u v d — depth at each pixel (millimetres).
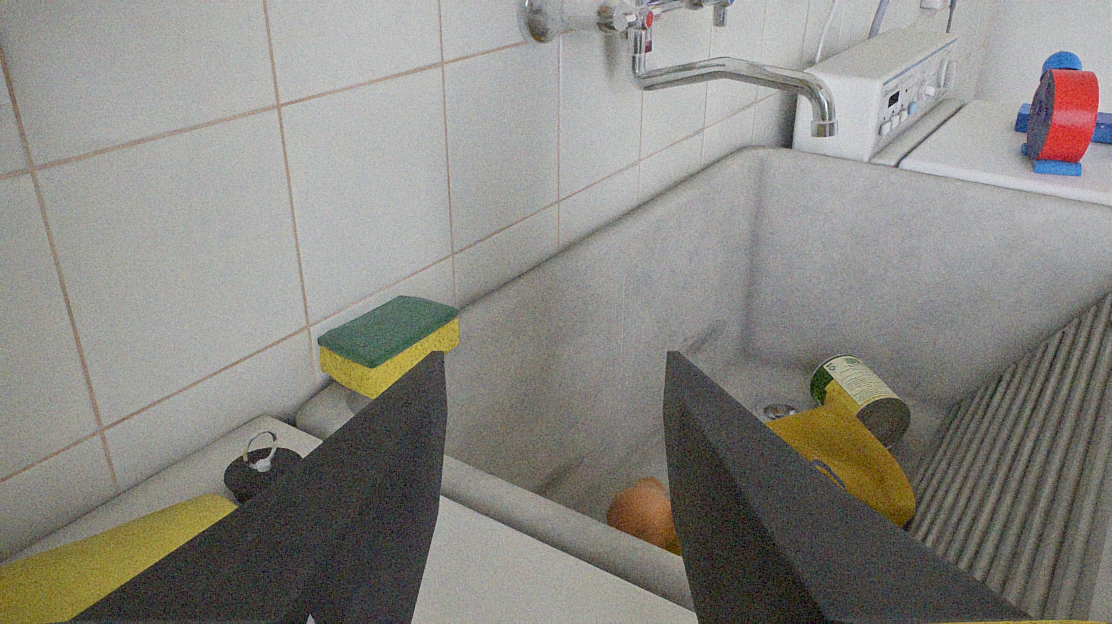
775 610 83
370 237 656
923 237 1080
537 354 818
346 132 611
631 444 1036
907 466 1040
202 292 548
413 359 645
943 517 808
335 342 628
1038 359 987
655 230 956
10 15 420
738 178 1110
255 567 78
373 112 627
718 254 1116
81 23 448
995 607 74
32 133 442
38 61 436
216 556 79
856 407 1034
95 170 473
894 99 1195
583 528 509
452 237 736
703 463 103
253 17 528
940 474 924
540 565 482
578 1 716
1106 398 741
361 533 89
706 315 1131
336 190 617
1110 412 694
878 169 1090
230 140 537
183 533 467
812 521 85
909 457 1056
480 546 495
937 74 1367
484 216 763
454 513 519
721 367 1219
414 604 111
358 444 99
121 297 504
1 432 467
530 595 463
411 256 699
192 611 72
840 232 1135
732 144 1163
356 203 636
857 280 1145
